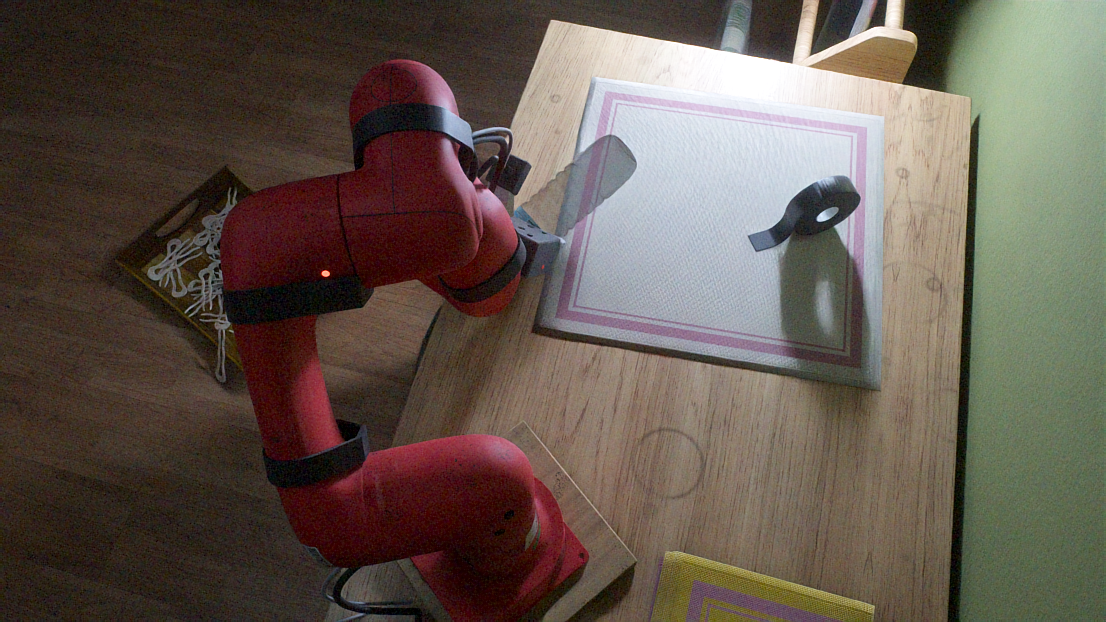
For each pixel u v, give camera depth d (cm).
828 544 80.0
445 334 91.3
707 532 80.7
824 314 91.7
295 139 211.2
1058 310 72.3
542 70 109.5
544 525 72.8
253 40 228.1
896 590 77.8
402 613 73.9
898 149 102.4
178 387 179.2
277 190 50.6
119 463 171.3
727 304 92.4
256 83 220.5
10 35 230.9
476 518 54.2
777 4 192.9
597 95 107.2
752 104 106.1
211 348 183.6
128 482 169.4
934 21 142.7
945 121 104.4
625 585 78.5
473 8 232.5
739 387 87.8
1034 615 64.4
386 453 56.3
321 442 53.3
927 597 77.5
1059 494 64.9
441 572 71.3
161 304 189.1
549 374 88.9
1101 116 72.4
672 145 103.1
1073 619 58.8
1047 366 72.0
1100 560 57.2
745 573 76.9
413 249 50.3
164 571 160.8
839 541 80.1
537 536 69.6
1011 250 86.0
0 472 170.8
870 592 77.8
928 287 93.2
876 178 100.3
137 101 218.3
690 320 91.6
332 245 49.4
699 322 91.4
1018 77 95.4
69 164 208.7
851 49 110.9
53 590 159.4
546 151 103.1
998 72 102.9
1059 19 86.9
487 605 69.9
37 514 166.5
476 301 69.2
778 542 80.1
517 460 55.9
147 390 179.0
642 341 90.5
